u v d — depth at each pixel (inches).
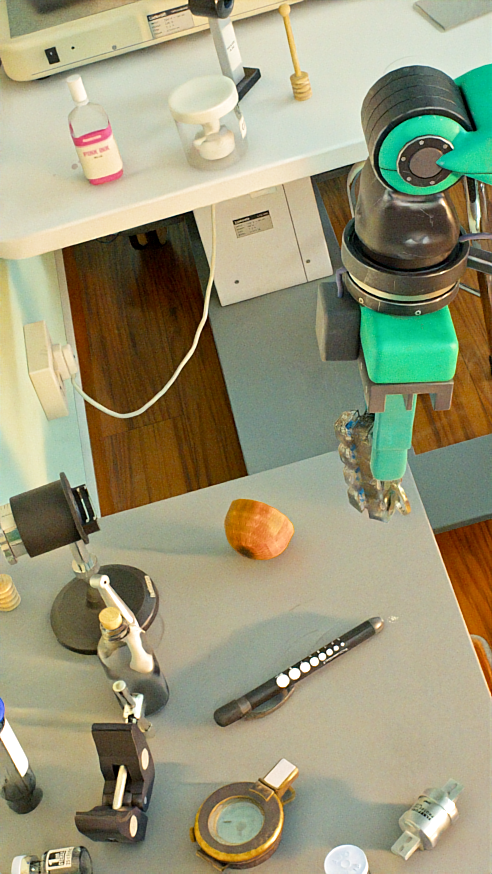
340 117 68.77
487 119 33.42
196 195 67.79
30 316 94.34
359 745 47.24
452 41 71.02
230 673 50.18
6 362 81.15
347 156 67.75
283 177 67.91
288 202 103.38
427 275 35.21
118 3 74.96
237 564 53.34
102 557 54.95
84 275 121.19
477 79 34.50
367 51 71.99
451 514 90.28
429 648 49.16
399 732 47.24
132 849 46.45
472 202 96.44
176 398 109.01
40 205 69.13
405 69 34.15
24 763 47.22
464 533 94.85
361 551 52.53
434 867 43.90
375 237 34.95
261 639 50.87
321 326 37.15
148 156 69.95
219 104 66.10
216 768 47.79
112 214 67.73
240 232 104.23
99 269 121.30
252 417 99.57
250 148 68.63
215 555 53.85
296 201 103.43
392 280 35.28
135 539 55.20
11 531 49.16
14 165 71.85
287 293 107.36
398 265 35.42
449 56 70.23
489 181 33.79
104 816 44.62
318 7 75.66
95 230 68.10
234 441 104.77
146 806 46.88
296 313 105.69
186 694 49.99
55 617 52.88
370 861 44.47
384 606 50.70
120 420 108.70
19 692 51.54
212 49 75.11
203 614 52.14
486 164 33.48
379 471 39.53
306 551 53.07
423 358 35.59
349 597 51.28
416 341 35.46
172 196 67.65
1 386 77.68
